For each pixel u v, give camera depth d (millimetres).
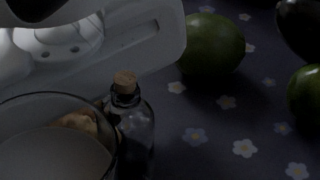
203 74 458
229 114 453
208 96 470
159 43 388
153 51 389
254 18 565
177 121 445
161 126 441
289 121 447
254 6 584
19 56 311
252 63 506
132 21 356
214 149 422
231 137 432
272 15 571
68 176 257
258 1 578
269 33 545
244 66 502
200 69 454
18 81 327
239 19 563
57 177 256
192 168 407
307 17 417
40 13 182
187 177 400
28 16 178
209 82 484
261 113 454
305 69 417
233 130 438
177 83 482
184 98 467
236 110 457
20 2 167
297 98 414
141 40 375
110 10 344
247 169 406
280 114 453
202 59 447
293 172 404
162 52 396
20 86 330
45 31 338
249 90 477
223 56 447
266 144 426
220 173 403
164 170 405
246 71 497
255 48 524
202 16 460
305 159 414
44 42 331
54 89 348
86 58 330
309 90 406
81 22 348
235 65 462
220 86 480
